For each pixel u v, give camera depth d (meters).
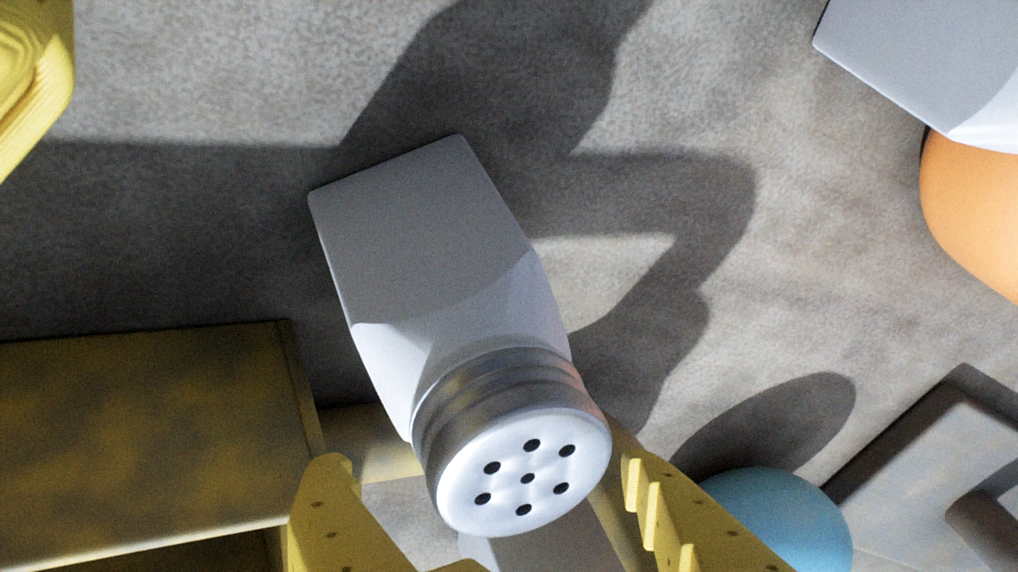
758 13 0.256
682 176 0.283
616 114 0.260
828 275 0.337
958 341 0.391
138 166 0.222
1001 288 0.308
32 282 0.231
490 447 0.178
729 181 0.291
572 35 0.240
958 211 0.294
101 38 0.202
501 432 0.176
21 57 0.063
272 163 0.233
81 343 0.241
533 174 0.263
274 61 0.217
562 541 0.310
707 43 0.256
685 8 0.247
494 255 0.204
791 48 0.267
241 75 0.217
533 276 0.202
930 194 0.304
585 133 0.260
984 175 0.281
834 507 0.369
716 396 0.359
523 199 0.267
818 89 0.280
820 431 0.399
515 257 0.202
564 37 0.239
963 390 0.416
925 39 0.231
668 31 0.249
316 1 0.212
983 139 0.223
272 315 0.262
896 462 0.408
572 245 0.285
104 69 0.206
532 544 0.308
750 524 0.351
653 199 0.285
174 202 0.231
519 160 0.258
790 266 0.326
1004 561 0.428
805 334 0.354
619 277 0.301
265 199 0.238
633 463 0.176
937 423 0.400
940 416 0.400
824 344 0.362
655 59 0.253
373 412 0.284
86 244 0.230
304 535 0.147
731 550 0.146
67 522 0.198
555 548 0.307
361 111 0.232
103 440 0.217
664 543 0.160
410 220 0.220
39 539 0.194
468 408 0.180
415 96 0.235
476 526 0.192
